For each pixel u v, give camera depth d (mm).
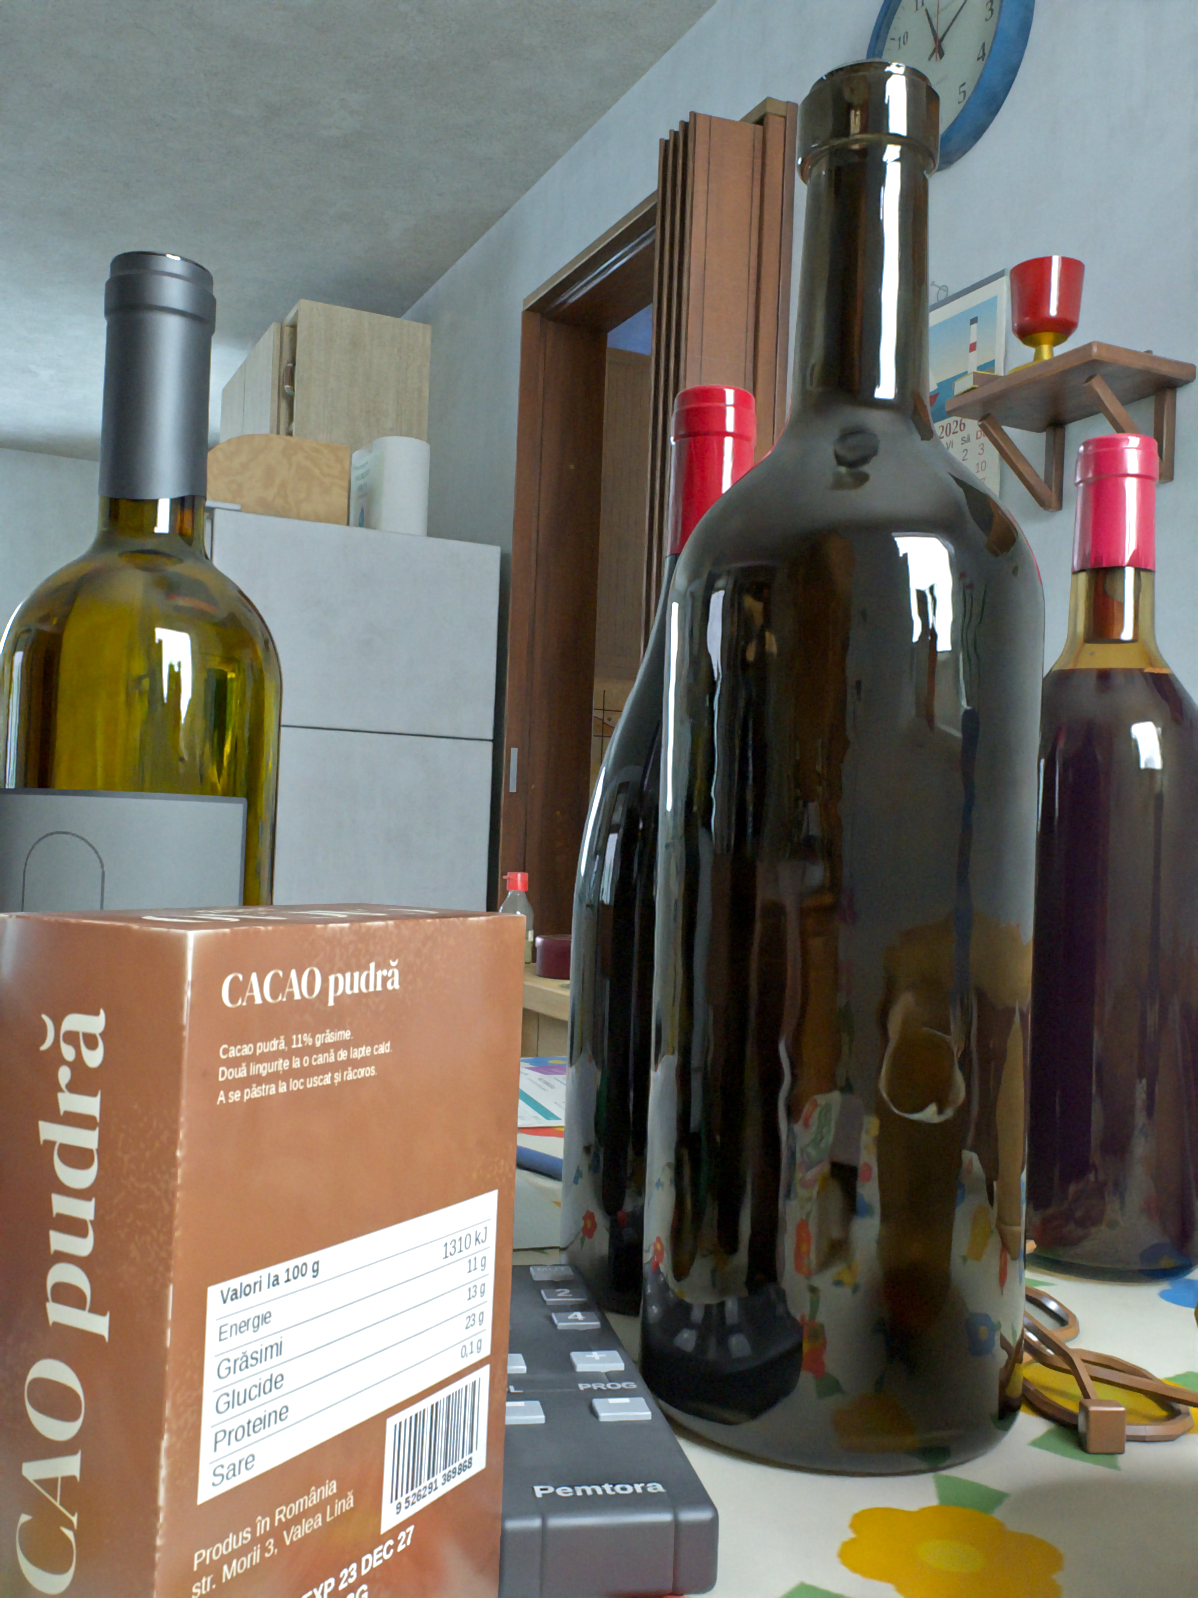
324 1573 225
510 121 2541
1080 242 1458
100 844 370
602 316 2651
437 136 2606
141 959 203
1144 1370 407
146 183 2849
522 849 2659
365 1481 233
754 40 2057
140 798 372
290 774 2586
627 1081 449
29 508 4956
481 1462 262
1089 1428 359
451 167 2724
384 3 2201
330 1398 225
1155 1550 311
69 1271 207
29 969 214
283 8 2226
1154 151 1377
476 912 271
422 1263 245
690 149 1899
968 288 1597
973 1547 308
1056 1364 394
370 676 2651
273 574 2575
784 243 1932
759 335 1916
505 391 2867
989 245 1581
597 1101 456
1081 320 1451
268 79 2436
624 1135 448
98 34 2323
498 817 2796
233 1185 206
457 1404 255
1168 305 1351
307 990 219
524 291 2801
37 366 4022
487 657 2750
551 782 2684
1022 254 1533
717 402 475
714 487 475
